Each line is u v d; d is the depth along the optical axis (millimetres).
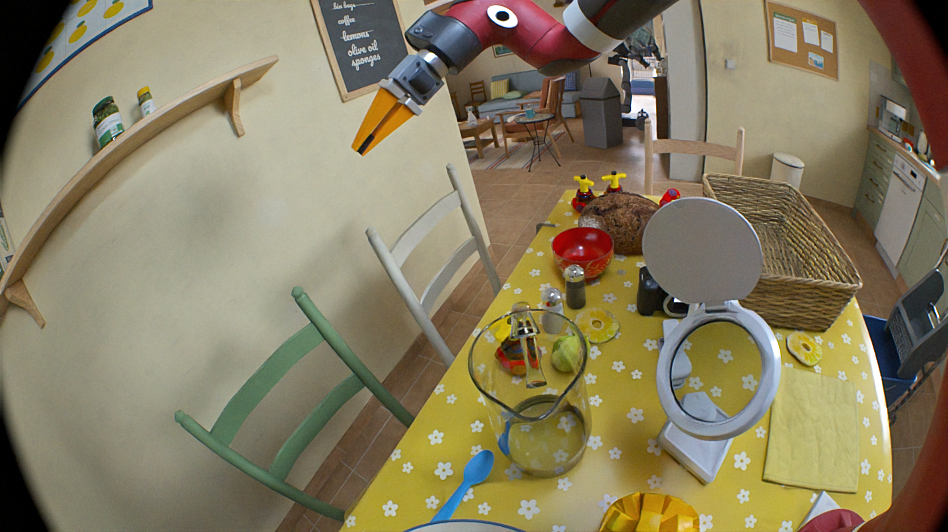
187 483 523
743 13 1139
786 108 1426
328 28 758
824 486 181
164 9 236
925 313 300
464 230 1771
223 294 698
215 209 636
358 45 893
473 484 350
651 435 351
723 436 174
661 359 244
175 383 550
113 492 241
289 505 893
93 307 307
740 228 163
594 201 683
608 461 342
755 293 370
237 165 667
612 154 3134
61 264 196
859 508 118
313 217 951
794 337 363
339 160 993
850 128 1092
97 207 292
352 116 990
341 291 1109
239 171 678
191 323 606
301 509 936
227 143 618
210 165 590
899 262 796
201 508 544
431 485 365
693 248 200
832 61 873
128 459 343
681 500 259
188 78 431
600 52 302
